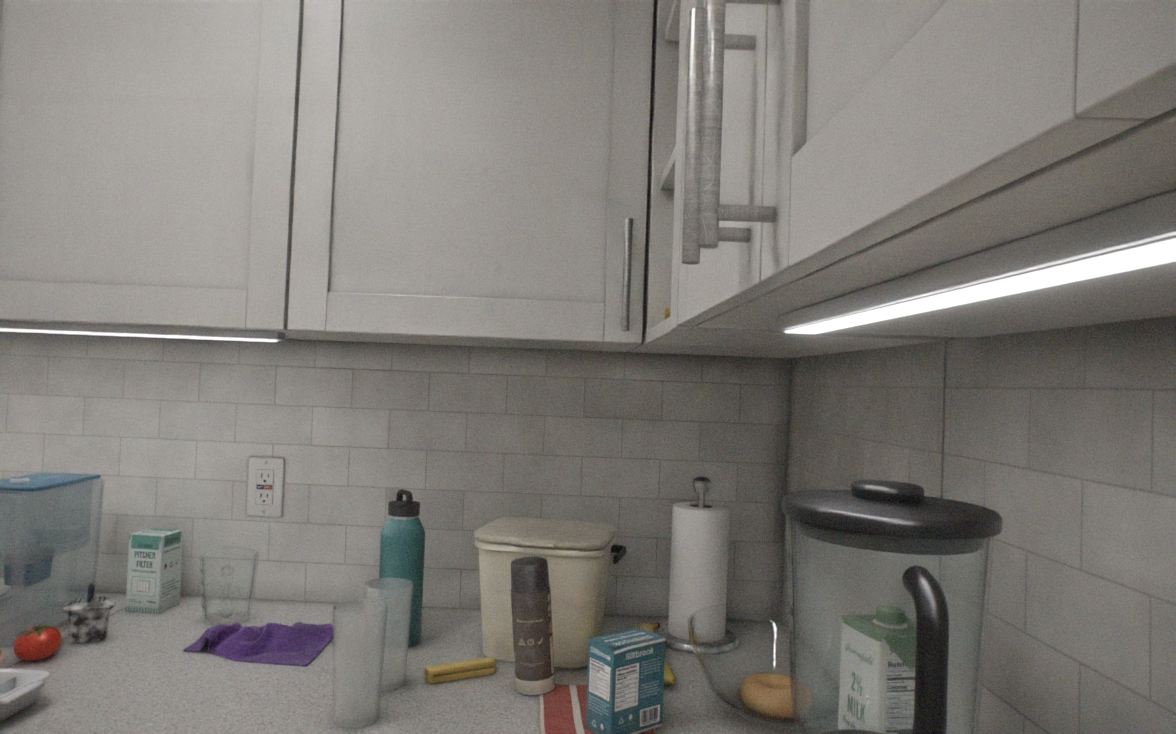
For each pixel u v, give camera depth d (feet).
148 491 5.017
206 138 4.037
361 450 5.018
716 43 1.473
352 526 5.005
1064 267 0.970
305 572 4.999
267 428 5.025
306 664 3.892
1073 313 1.891
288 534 5.006
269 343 5.040
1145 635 1.914
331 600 4.993
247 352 5.039
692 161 1.676
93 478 4.547
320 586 4.996
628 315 3.836
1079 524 2.164
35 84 4.049
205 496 5.015
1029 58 0.665
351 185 4.027
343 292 4.012
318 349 5.037
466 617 4.812
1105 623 2.050
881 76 0.986
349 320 3.982
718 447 5.008
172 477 5.019
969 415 2.773
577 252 4.012
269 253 3.993
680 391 5.019
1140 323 1.966
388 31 4.047
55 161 4.037
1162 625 1.863
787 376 5.018
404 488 5.010
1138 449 1.956
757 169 1.635
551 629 3.696
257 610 4.766
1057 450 2.271
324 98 4.013
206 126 4.039
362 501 5.009
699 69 1.681
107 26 4.055
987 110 0.729
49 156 4.038
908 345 3.279
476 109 4.034
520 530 4.221
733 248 1.852
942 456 2.953
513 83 4.037
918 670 1.499
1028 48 0.668
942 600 1.502
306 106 4.012
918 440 3.151
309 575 4.998
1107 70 0.567
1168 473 1.859
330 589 4.995
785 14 1.456
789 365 5.020
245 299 3.988
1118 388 2.033
